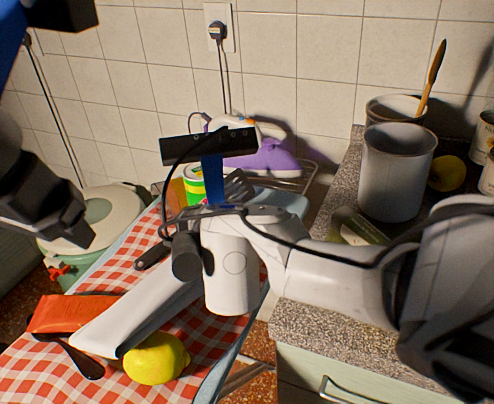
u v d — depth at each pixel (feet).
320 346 2.084
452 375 0.877
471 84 2.922
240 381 4.181
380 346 1.998
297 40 3.218
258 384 4.978
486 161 2.565
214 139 1.717
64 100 4.634
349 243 2.558
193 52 3.637
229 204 1.605
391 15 2.861
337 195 2.948
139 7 3.582
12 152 1.045
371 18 2.922
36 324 2.259
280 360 2.443
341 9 2.963
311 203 4.127
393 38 2.943
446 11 2.722
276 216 1.399
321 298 1.268
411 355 0.911
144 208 4.603
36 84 4.658
